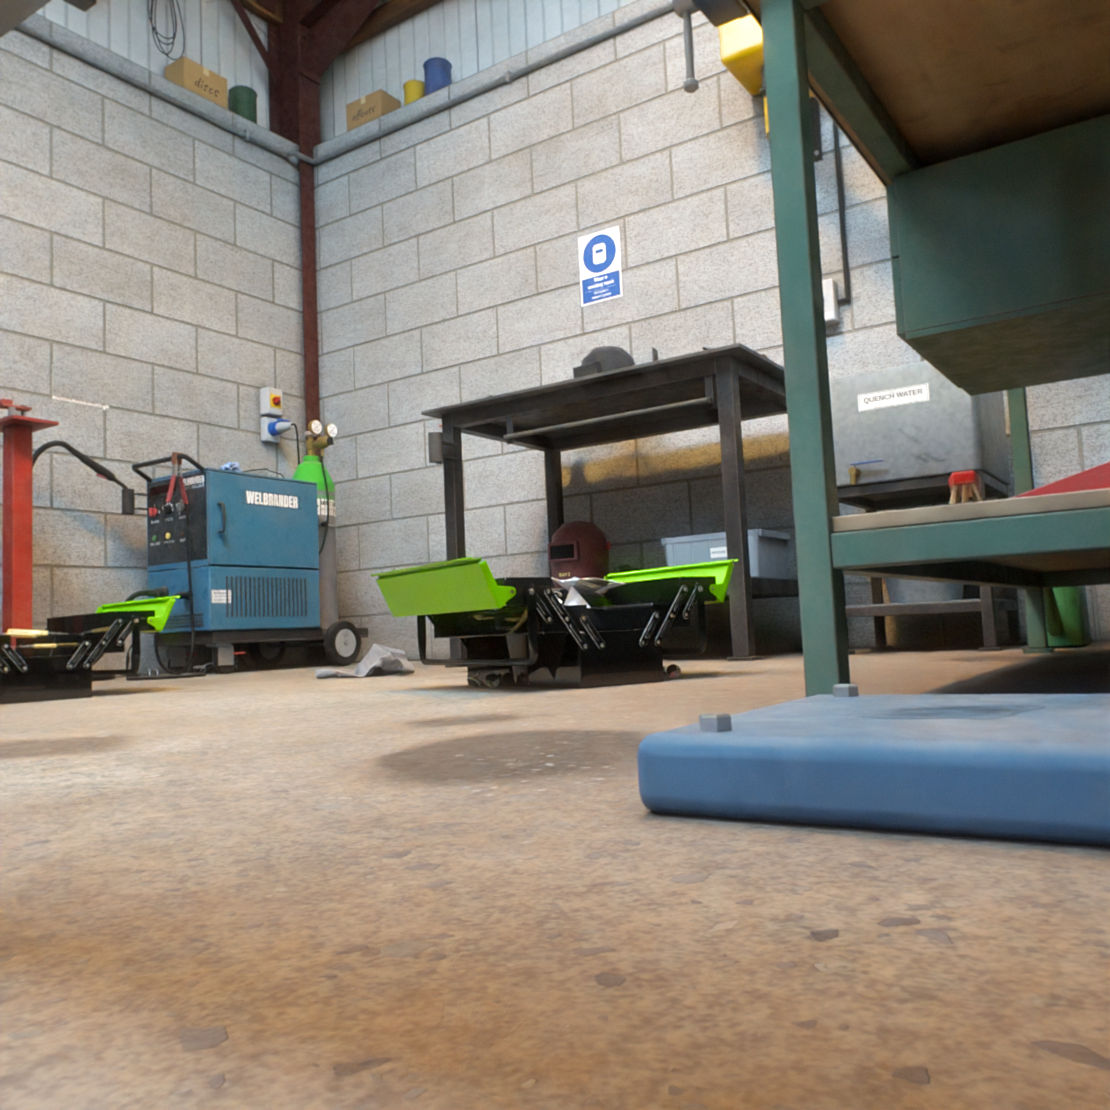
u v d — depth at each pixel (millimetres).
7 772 880
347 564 4820
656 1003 271
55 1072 243
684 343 3832
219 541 3767
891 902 356
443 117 4597
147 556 3947
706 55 3835
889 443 2825
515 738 975
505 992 284
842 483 2896
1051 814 428
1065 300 1440
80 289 3997
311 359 4964
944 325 1533
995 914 337
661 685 1758
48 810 654
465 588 1731
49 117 3949
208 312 4516
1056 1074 219
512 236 4335
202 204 4539
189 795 693
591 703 1398
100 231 4094
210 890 419
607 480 4002
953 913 340
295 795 671
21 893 429
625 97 4037
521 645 1890
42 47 3948
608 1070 231
